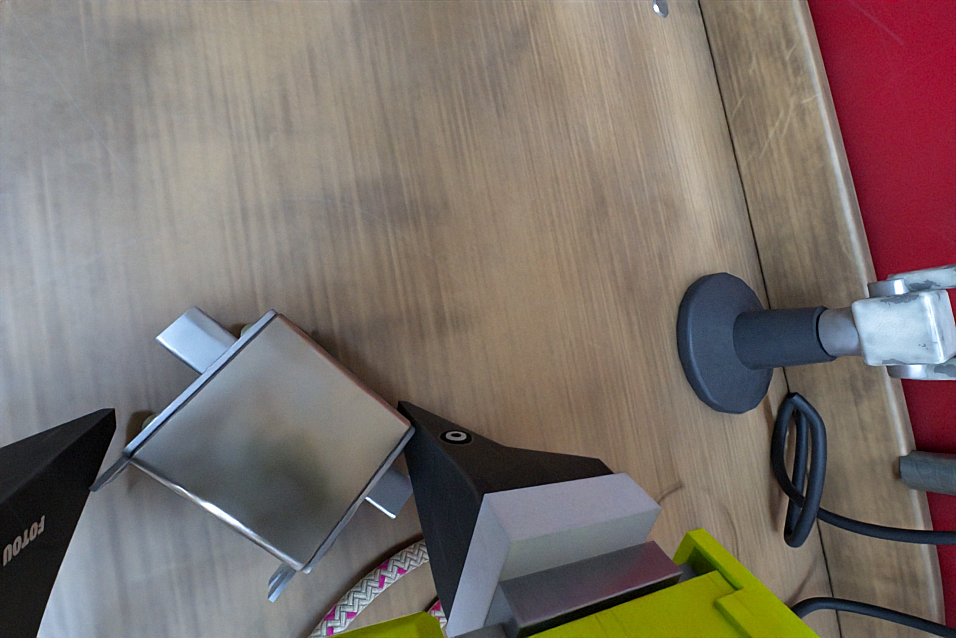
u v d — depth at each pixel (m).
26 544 0.065
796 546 0.204
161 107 0.120
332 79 0.145
